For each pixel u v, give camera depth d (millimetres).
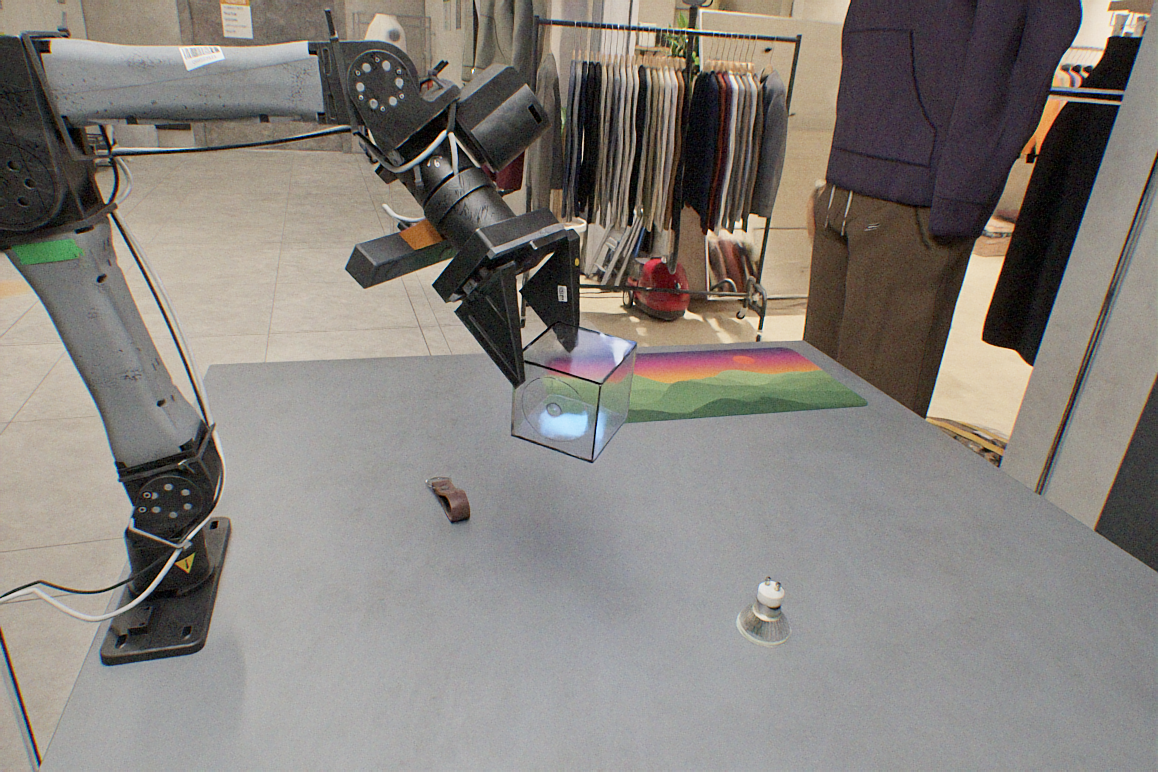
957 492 934
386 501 832
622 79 3303
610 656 639
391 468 897
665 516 841
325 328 3612
